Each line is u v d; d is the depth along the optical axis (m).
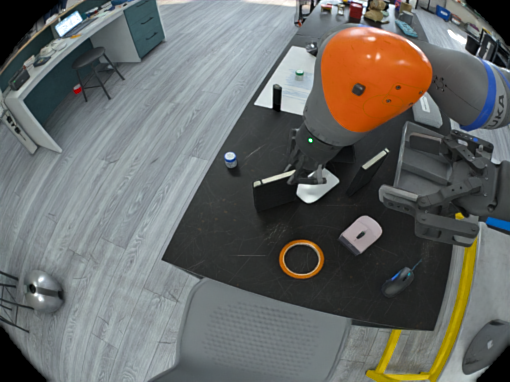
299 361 0.714
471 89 0.262
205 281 0.806
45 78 1.627
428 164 0.714
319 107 0.341
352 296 0.561
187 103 1.844
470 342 0.525
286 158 0.728
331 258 0.604
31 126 1.389
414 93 0.259
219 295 0.806
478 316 0.565
